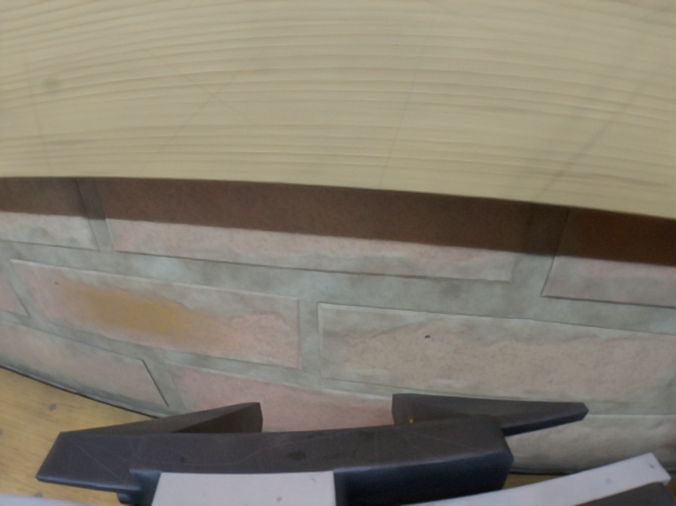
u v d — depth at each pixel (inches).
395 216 6.54
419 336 7.93
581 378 7.91
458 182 4.66
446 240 6.63
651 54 3.39
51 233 8.27
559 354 7.61
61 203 7.69
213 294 8.32
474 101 4.10
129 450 2.12
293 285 7.82
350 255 7.13
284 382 9.65
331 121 4.51
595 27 3.40
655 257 6.02
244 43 4.15
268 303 8.18
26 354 11.98
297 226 6.98
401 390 9.07
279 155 4.86
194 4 3.96
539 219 6.15
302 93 4.38
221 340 9.12
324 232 6.95
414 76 4.07
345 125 4.51
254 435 2.06
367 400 9.44
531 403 2.76
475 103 4.11
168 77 4.50
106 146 5.19
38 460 9.87
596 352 7.42
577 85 3.77
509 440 9.49
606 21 3.34
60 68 4.60
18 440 10.32
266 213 6.94
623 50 3.45
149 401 11.53
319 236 7.02
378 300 7.66
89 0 4.03
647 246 5.95
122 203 7.36
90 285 8.97
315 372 9.22
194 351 9.56
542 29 3.54
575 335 7.26
